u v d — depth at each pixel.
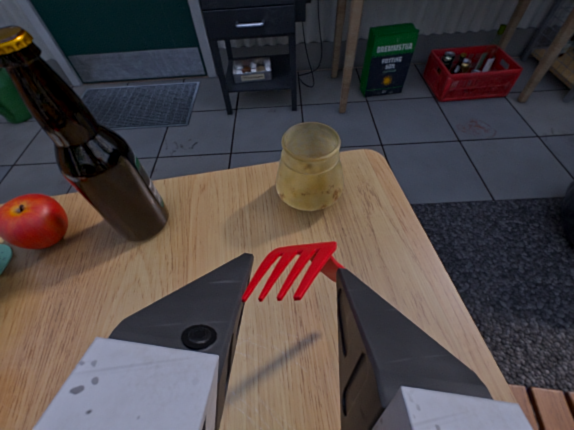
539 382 0.869
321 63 1.985
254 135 1.631
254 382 0.266
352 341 0.085
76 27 1.777
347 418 0.079
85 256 0.356
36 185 1.488
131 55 1.914
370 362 0.070
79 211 0.400
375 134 1.580
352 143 1.547
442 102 1.717
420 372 0.068
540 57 1.825
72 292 0.329
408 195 1.317
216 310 0.078
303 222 0.368
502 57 1.707
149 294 0.322
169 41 1.851
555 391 0.482
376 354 0.071
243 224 0.372
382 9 1.737
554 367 0.889
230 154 1.552
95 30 1.792
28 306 0.321
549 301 1.007
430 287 0.309
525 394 0.481
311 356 0.276
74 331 0.302
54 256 0.358
